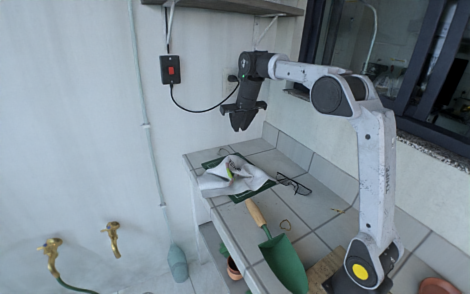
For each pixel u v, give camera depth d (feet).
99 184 2.189
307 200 1.965
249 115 1.920
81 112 1.762
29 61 1.361
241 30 2.187
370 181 0.843
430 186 1.279
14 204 1.755
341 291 1.065
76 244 2.376
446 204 1.194
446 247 1.185
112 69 1.738
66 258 2.386
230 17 2.054
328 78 0.866
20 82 1.387
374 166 0.815
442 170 1.195
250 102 1.724
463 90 5.652
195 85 2.241
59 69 1.509
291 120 2.530
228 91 2.468
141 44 1.765
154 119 2.185
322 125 2.107
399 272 1.281
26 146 1.615
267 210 1.824
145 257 3.171
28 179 1.742
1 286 2.018
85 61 1.590
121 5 1.528
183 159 2.518
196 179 2.158
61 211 2.078
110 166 2.165
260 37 2.205
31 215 1.902
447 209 1.191
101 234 2.514
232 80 2.309
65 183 1.971
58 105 1.628
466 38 4.454
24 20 1.220
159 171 2.535
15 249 1.946
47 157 1.762
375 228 0.853
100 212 2.358
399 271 1.288
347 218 1.764
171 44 1.901
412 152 1.362
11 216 1.782
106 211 2.397
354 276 0.924
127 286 3.306
